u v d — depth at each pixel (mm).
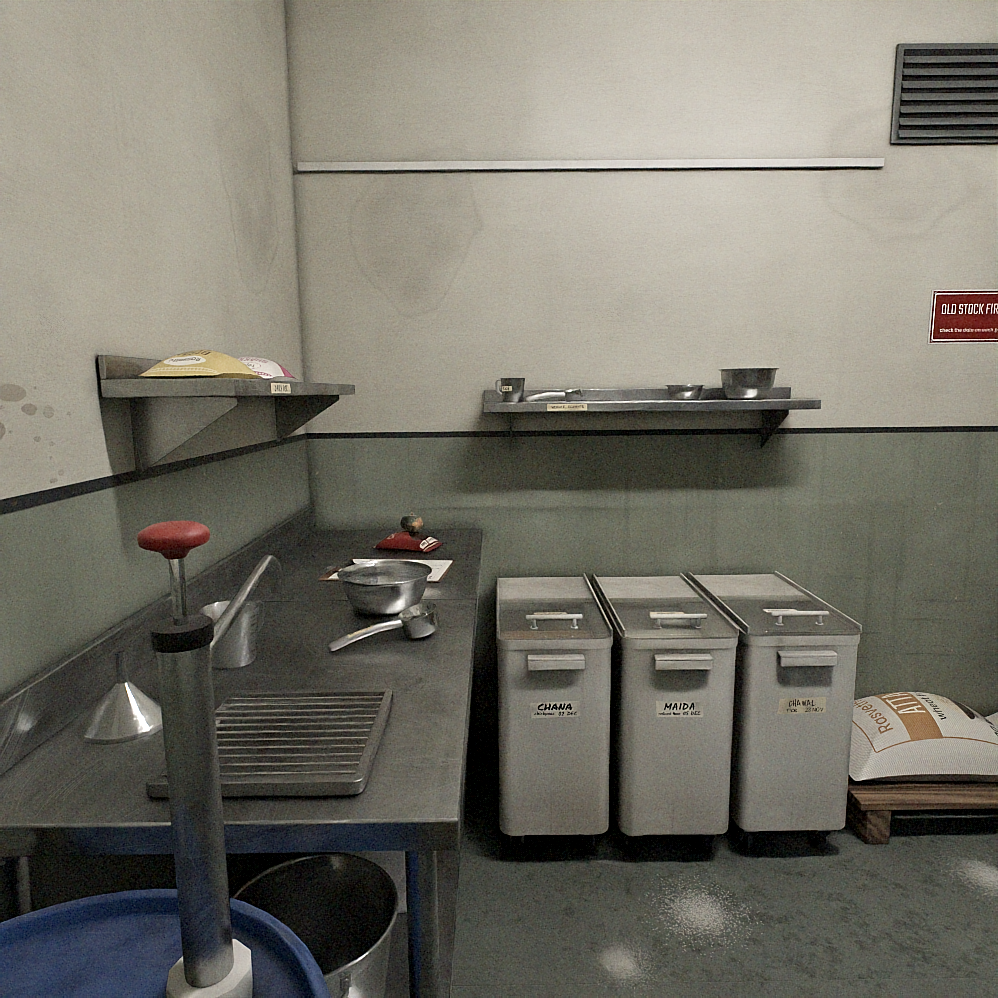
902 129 2252
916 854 2007
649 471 2427
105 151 1168
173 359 1205
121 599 1201
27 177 971
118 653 990
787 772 1923
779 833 2108
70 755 925
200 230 1545
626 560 2475
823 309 2350
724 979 1588
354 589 1463
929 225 2312
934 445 2422
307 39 2211
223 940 623
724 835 2101
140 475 1271
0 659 907
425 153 2265
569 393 2212
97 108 1146
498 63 2226
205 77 1582
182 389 1138
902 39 2226
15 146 947
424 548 2074
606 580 2395
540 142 2263
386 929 1105
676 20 2212
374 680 1157
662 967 1623
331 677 1171
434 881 835
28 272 971
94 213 1134
